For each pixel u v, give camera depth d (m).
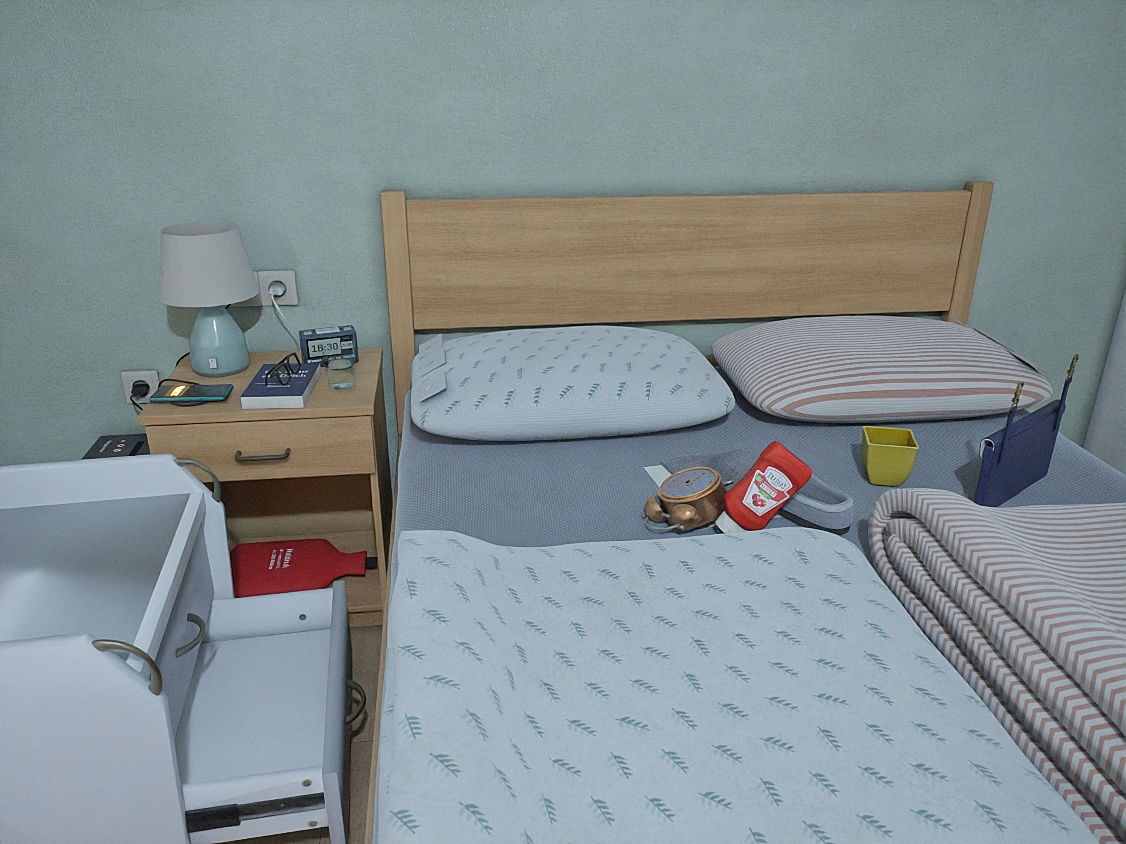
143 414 1.732
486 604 1.058
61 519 1.513
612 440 1.802
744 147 2.078
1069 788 0.931
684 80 2.000
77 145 1.887
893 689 0.976
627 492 1.599
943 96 2.092
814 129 2.083
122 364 2.085
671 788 0.847
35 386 2.078
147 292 2.027
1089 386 2.468
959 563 1.166
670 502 1.459
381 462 1.982
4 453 2.132
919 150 2.136
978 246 2.204
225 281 1.821
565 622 1.084
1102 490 1.614
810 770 0.869
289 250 2.032
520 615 1.083
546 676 0.990
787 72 2.023
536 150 2.017
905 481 1.645
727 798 0.837
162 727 1.168
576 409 1.717
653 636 1.061
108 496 1.574
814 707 0.951
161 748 1.180
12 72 1.817
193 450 1.772
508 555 1.190
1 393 2.074
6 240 1.943
